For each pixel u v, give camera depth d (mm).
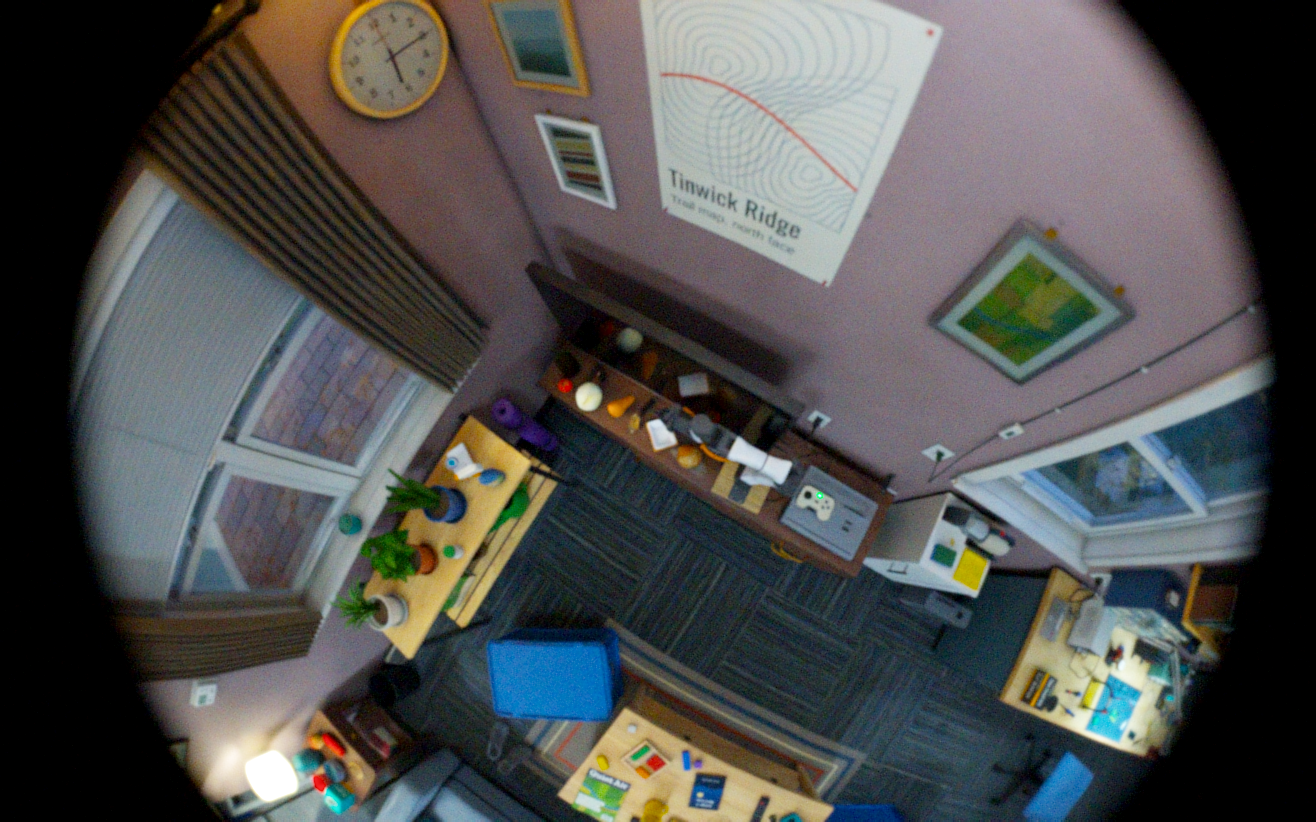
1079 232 372
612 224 1132
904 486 1558
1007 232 466
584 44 575
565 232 1334
